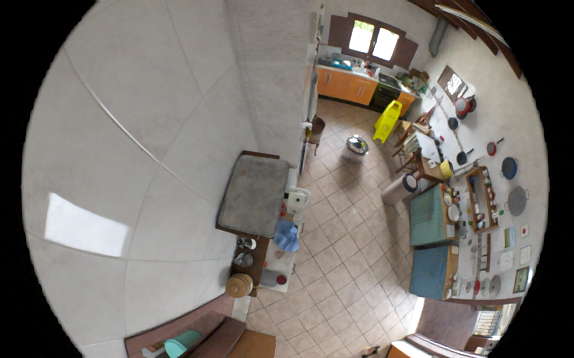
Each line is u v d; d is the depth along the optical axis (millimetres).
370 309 1721
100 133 137
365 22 1719
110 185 182
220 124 563
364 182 2552
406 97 2530
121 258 203
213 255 690
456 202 1460
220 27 326
